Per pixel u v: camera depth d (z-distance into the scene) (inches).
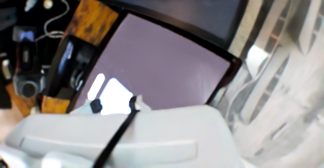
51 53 16.16
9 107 24.95
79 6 12.64
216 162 2.30
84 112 5.33
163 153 2.85
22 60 6.65
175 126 3.55
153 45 11.88
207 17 6.78
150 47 11.97
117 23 14.28
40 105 17.18
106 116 4.14
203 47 10.05
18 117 35.86
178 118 3.85
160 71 11.16
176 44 11.01
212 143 2.82
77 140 3.10
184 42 10.76
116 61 13.32
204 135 3.11
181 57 10.65
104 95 13.21
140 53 12.29
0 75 10.29
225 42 6.65
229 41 6.50
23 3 9.19
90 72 14.68
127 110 11.79
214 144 2.77
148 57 11.86
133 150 2.97
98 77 14.03
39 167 1.98
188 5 7.17
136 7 9.41
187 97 9.92
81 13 13.37
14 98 13.67
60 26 15.18
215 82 9.28
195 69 10.04
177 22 7.96
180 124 3.60
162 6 8.17
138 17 13.29
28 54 7.58
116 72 13.06
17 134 2.78
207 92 9.40
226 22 6.26
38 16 12.11
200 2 6.70
